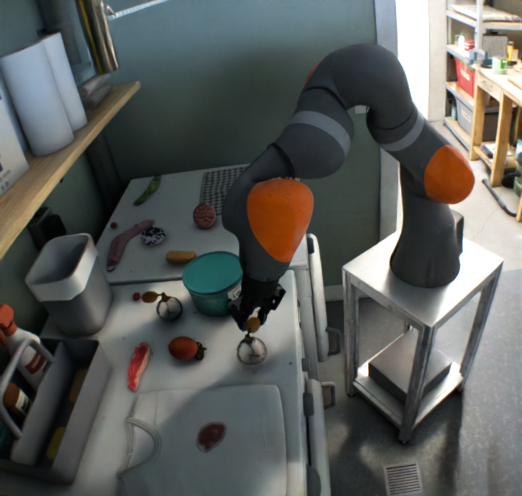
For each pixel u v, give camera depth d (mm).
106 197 1826
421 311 1212
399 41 3827
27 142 1094
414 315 1205
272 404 829
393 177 1918
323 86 869
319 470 965
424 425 1693
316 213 2066
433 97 4065
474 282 1267
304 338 1396
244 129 1813
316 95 845
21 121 961
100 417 863
